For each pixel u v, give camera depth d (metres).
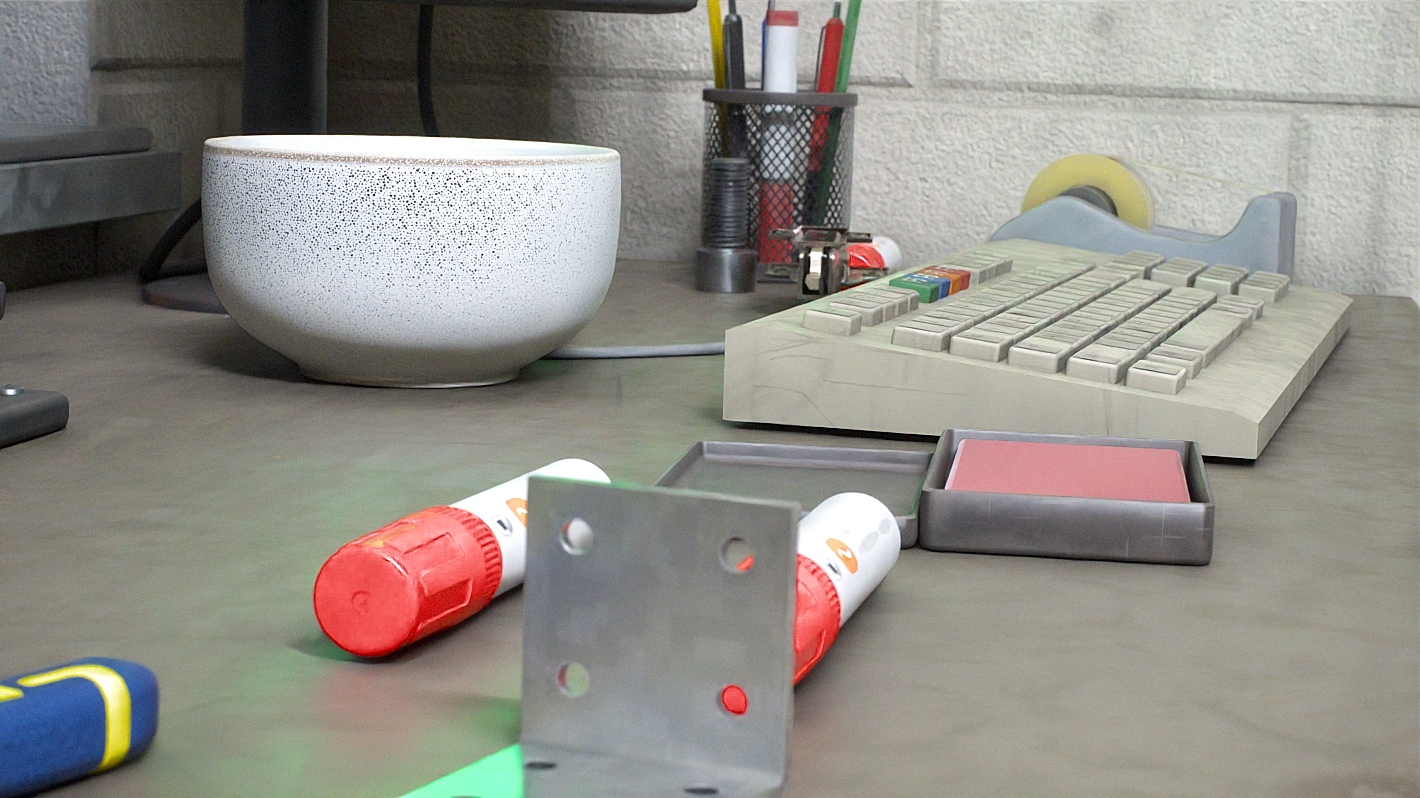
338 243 0.908
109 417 0.858
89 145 1.252
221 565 0.632
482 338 0.929
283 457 0.791
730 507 0.451
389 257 0.907
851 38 1.401
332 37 1.563
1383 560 0.686
